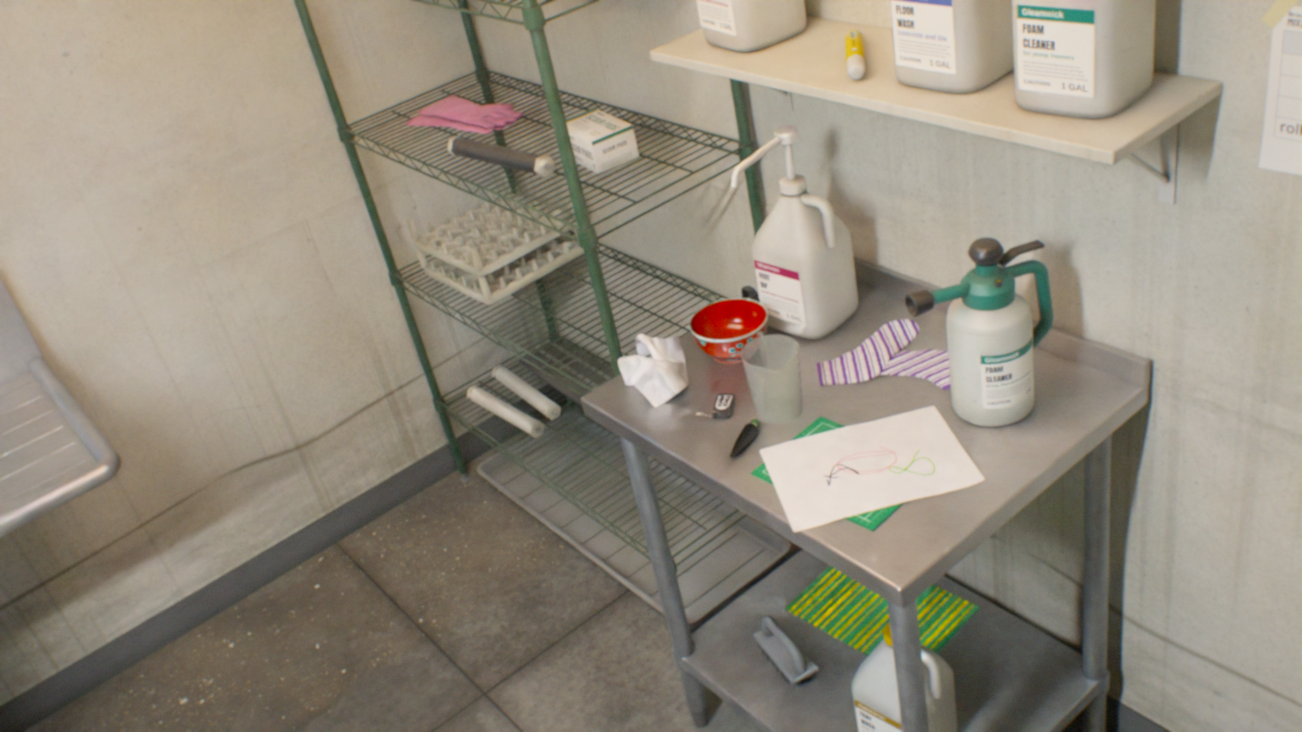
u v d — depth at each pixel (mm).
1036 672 2266
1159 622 2143
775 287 2153
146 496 2989
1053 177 1856
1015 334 1773
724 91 2406
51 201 2632
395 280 3147
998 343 1773
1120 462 2031
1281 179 1563
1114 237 1819
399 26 3020
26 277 2649
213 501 3109
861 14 2011
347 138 2932
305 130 2950
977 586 2529
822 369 2077
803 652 2366
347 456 3325
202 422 3021
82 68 2587
